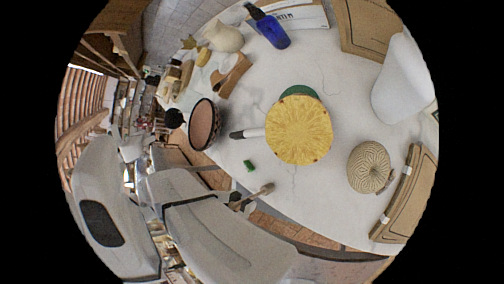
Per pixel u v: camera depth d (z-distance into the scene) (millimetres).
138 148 222
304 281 111
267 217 1143
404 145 61
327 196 150
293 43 208
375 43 58
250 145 264
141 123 2610
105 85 1559
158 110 3358
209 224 82
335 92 157
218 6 279
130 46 330
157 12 238
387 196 71
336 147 153
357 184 88
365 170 82
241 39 293
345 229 109
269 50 251
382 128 98
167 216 74
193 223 79
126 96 2548
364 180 80
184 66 639
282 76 226
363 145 95
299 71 201
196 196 117
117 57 497
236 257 55
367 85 114
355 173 92
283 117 160
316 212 155
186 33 510
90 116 905
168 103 892
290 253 57
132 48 383
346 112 144
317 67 176
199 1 236
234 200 155
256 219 1230
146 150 3437
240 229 84
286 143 169
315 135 141
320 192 159
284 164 210
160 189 103
